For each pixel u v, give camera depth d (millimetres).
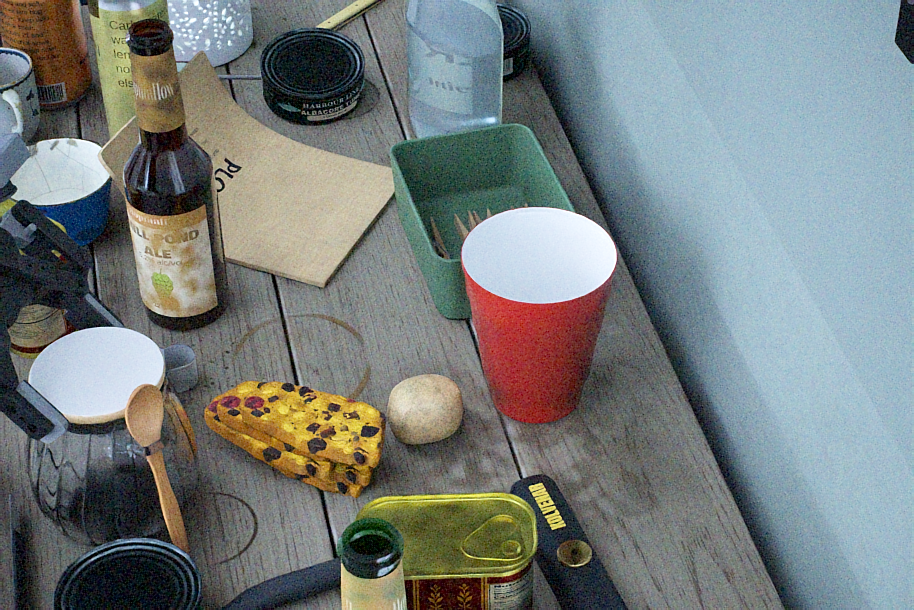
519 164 1380
